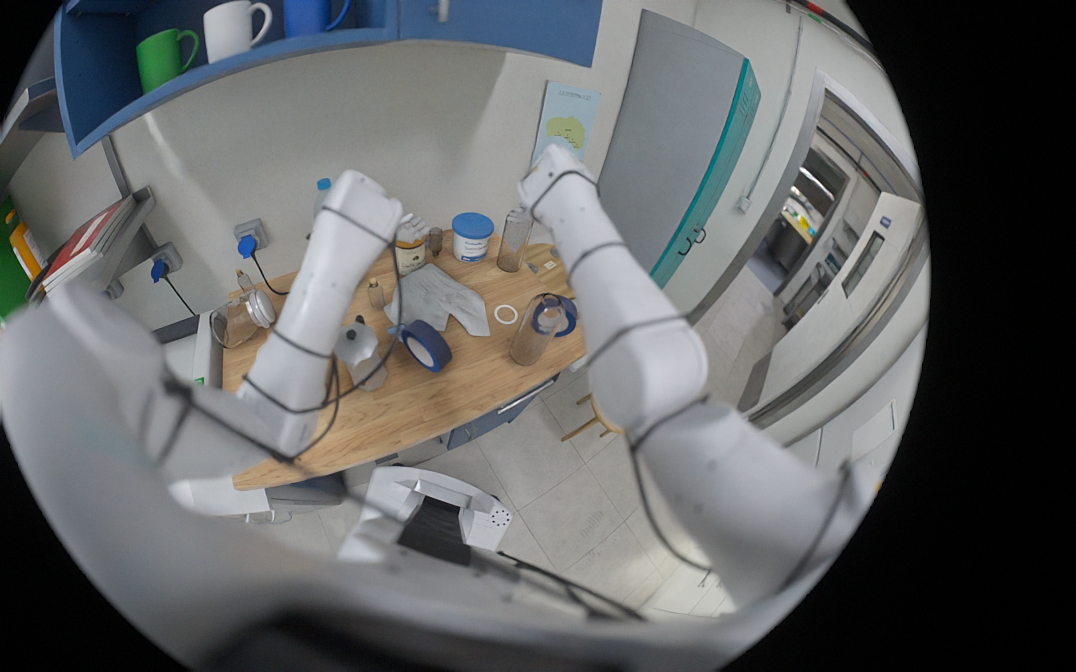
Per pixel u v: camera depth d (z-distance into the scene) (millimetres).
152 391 83
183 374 475
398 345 637
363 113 583
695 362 172
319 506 750
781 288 2046
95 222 238
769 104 527
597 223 282
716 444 101
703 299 1253
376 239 336
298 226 701
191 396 109
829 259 1168
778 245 2734
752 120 635
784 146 543
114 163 261
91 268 200
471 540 650
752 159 752
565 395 1439
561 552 798
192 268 578
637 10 579
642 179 958
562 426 1304
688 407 154
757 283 2355
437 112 668
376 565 94
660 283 1313
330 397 526
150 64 136
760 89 535
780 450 61
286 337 277
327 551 745
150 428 73
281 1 284
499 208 1030
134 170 320
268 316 569
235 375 516
